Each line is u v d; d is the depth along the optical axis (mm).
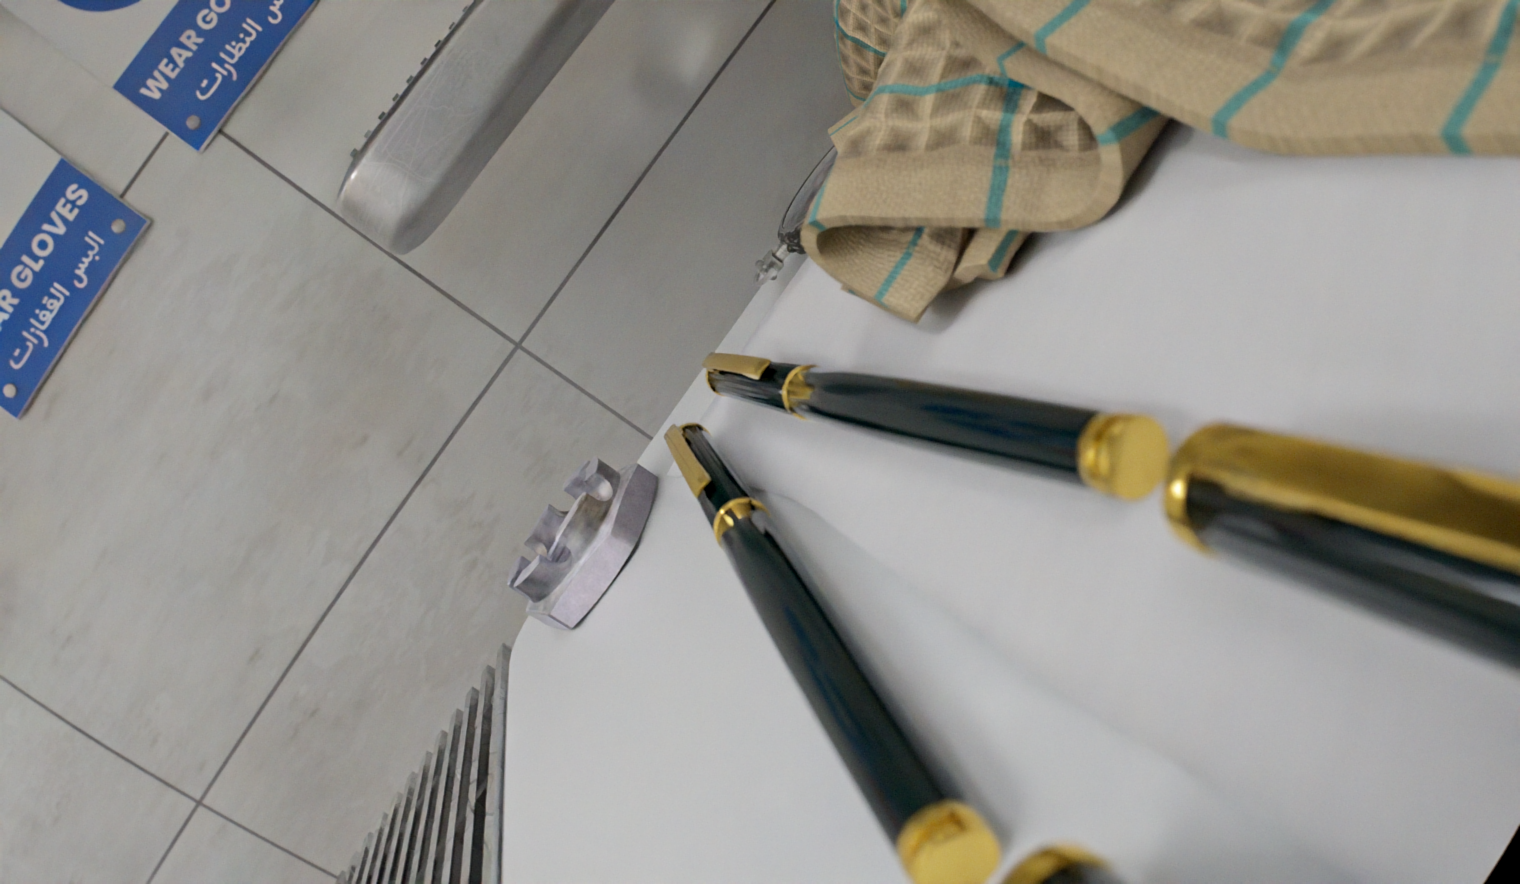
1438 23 65
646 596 171
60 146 349
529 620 245
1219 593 58
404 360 396
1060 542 75
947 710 78
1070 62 99
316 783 399
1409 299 57
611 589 194
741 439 177
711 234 428
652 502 211
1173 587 62
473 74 265
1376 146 66
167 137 362
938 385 99
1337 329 62
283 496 386
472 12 264
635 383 424
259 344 379
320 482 390
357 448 393
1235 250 78
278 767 393
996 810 65
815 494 129
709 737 112
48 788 365
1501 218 52
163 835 381
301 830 398
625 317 420
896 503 104
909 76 126
